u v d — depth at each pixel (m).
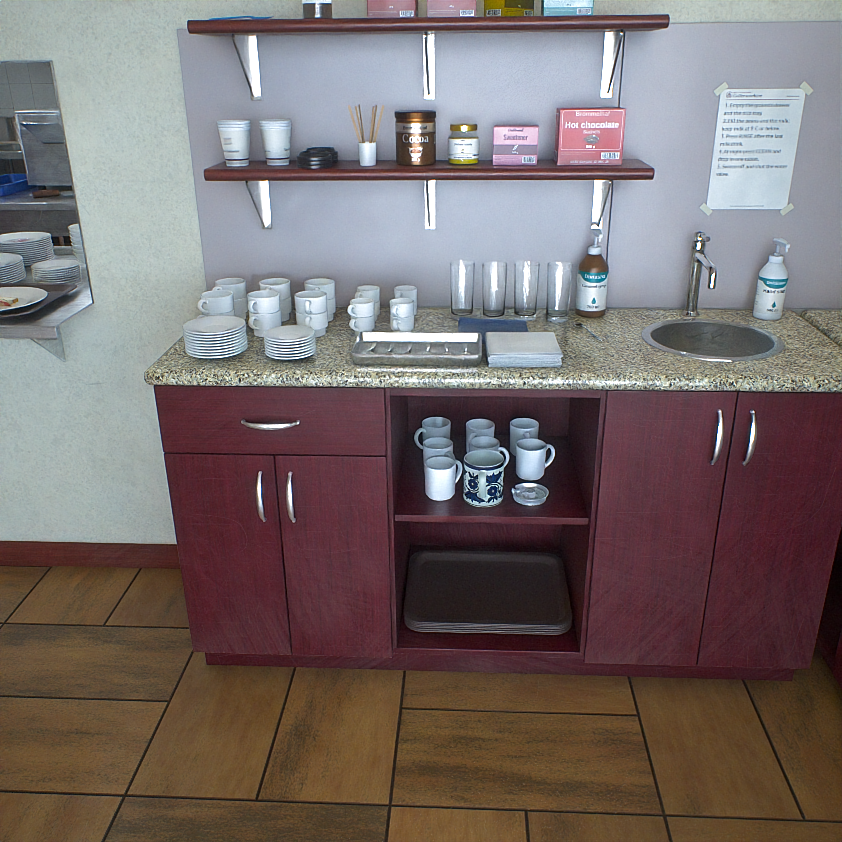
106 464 2.612
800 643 2.096
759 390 1.815
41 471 2.634
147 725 2.091
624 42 2.048
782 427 1.866
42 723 2.101
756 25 2.017
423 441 2.358
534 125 2.052
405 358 1.873
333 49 2.088
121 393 2.511
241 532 2.051
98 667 2.294
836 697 2.162
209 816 1.836
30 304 2.287
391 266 2.301
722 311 2.272
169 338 2.432
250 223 2.273
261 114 2.159
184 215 2.286
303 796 1.884
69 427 2.566
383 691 2.197
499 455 2.107
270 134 2.056
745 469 1.912
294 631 2.163
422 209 2.234
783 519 1.958
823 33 2.017
